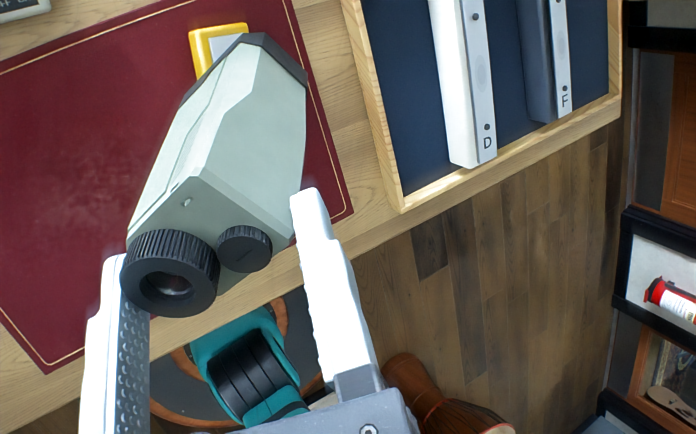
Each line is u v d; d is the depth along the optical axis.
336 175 0.507
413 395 1.786
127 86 0.372
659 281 2.364
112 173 0.390
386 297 1.788
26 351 0.398
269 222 0.157
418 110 0.527
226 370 0.739
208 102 0.180
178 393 0.961
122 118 0.378
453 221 1.828
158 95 0.387
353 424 0.104
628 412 3.134
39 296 0.390
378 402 0.106
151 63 0.375
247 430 0.109
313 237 0.153
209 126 0.158
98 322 0.152
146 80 0.378
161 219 0.151
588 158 2.165
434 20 0.485
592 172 2.224
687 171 2.139
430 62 0.512
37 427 1.252
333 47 0.458
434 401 1.729
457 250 1.899
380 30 0.468
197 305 0.162
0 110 0.327
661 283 2.350
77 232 0.390
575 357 2.864
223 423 1.053
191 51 0.388
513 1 0.541
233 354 0.760
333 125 0.489
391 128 0.517
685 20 1.765
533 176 1.989
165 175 0.162
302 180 0.489
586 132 0.719
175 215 0.150
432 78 0.521
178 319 0.475
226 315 0.503
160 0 0.361
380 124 0.488
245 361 0.745
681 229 2.243
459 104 0.511
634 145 2.354
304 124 0.196
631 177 2.447
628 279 2.677
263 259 0.161
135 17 0.355
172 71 0.386
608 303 2.842
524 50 0.568
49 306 0.397
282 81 0.205
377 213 0.559
